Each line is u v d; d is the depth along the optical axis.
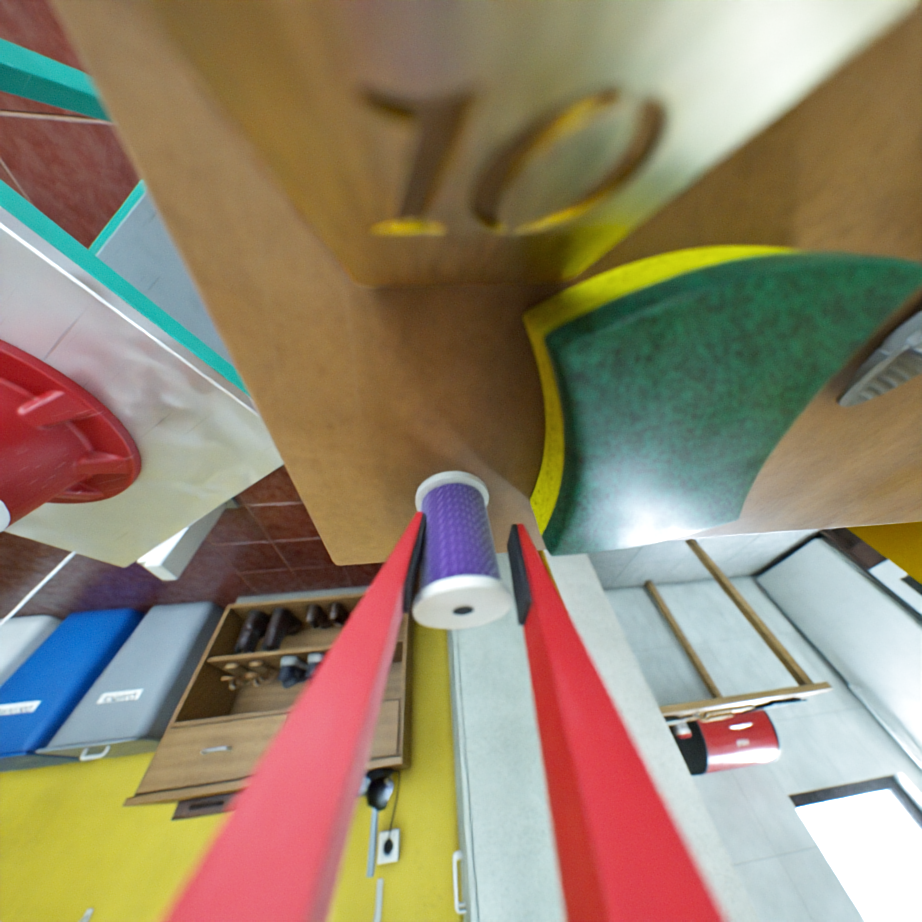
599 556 1.767
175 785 1.044
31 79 0.247
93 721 1.205
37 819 1.231
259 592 1.606
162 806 1.273
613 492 0.084
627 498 0.087
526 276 0.065
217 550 1.319
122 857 1.171
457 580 0.076
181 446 0.302
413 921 1.094
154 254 0.437
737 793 1.381
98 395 0.258
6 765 1.215
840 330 0.057
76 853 1.173
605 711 0.052
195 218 0.056
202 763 1.087
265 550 1.358
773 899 1.166
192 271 0.062
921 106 0.057
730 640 1.895
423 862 1.194
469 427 0.096
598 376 0.058
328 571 1.541
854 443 0.124
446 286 0.068
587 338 0.053
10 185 0.537
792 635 1.936
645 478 0.081
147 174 0.052
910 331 0.083
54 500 0.317
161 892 1.116
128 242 0.425
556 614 0.070
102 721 1.206
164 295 0.471
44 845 1.184
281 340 0.072
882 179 0.064
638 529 0.099
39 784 1.304
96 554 0.399
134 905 1.093
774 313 0.053
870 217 0.069
